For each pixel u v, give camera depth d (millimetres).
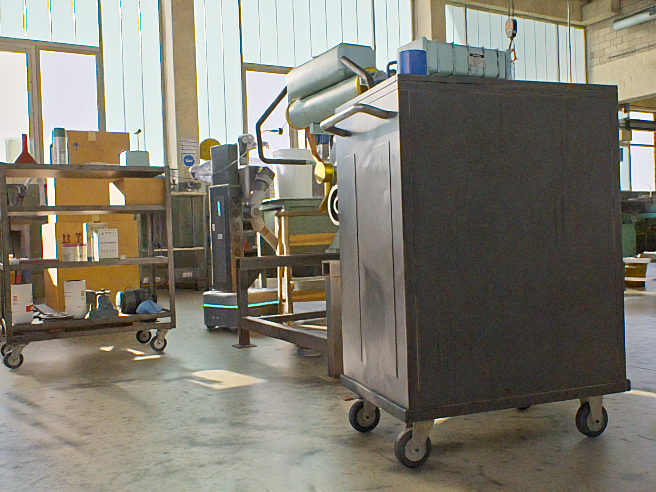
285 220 4005
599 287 1797
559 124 1752
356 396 1980
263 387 2629
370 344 1822
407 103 1602
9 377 3017
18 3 7588
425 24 10117
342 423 2088
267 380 2755
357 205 1874
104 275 4595
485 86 1675
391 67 10173
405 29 10308
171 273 3575
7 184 7432
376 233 1746
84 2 7945
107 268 4606
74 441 2000
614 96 1813
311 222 4730
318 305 5642
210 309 4306
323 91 3270
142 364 3217
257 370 2970
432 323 1626
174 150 8123
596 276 1794
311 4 9484
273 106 3633
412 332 1607
